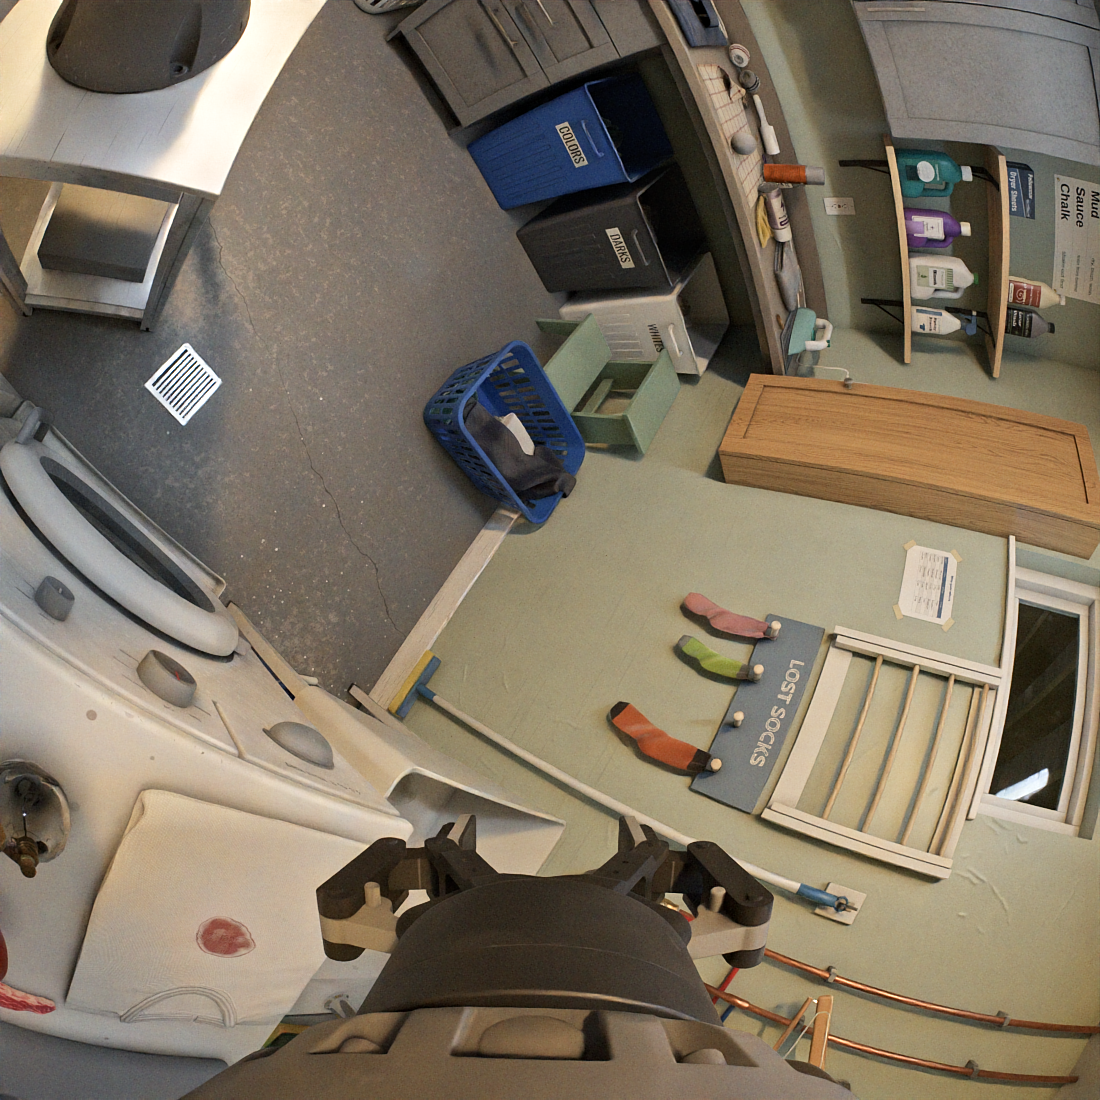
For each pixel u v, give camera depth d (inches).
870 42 20.76
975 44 12.94
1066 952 10.26
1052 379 38.37
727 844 33.52
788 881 27.60
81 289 23.46
